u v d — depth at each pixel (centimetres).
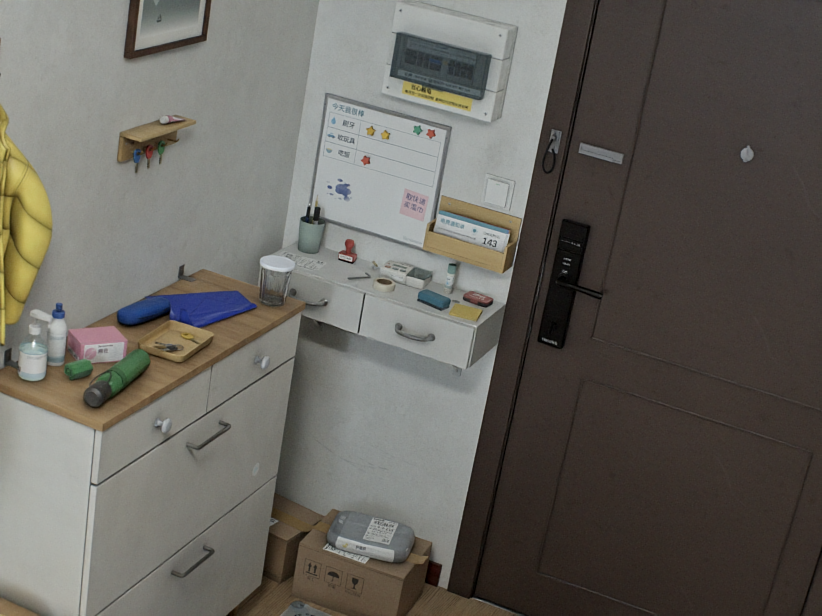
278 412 391.8
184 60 357.9
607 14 385.1
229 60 378.5
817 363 387.7
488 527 440.8
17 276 301.2
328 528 436.9
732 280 391.0
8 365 323.2
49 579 324.8
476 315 404.1
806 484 397.6
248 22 381.7
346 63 417.8
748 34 372.2
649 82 385.6
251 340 362.1
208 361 343.7
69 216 331.5
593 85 391.7
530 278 412.1
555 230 406.8
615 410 413.9
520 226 410.1
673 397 406.2
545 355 417.8
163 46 342.6
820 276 381.4
